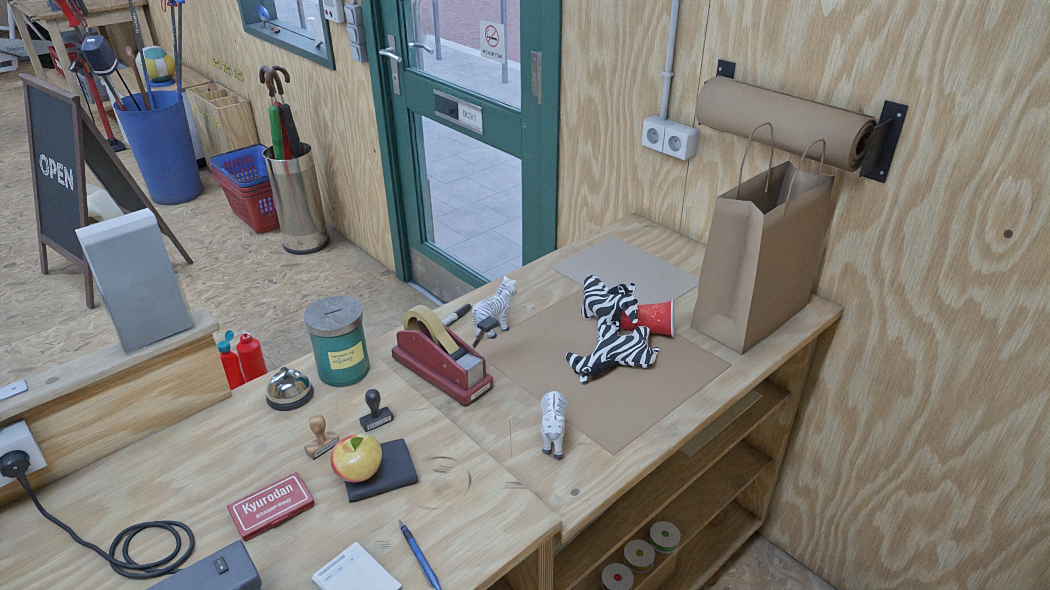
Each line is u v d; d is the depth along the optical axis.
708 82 1.517
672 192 1.839
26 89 3.003
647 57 1.734
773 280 1.409
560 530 1.095
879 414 1.626
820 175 1.428
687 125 1.722
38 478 1.112
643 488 1.513
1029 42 1.148
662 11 1.651
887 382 1.579
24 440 1.027
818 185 1.439
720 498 1.785
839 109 1.363
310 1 8.258
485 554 1.014
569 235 2.226
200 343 1.207
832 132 1.328
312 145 3.455
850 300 1.570
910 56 1.289
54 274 3.321
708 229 1.796
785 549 2.033
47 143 3.002
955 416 1.489
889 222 1.436
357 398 1.289
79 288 3.220
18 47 5.567
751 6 1.482
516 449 1.236
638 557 1.615
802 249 1.453
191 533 1.041
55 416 1.089
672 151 1.729
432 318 1.343
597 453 1.227
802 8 1.403
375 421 1.216
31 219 3.782
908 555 1.716
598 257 1.769
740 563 2.012
